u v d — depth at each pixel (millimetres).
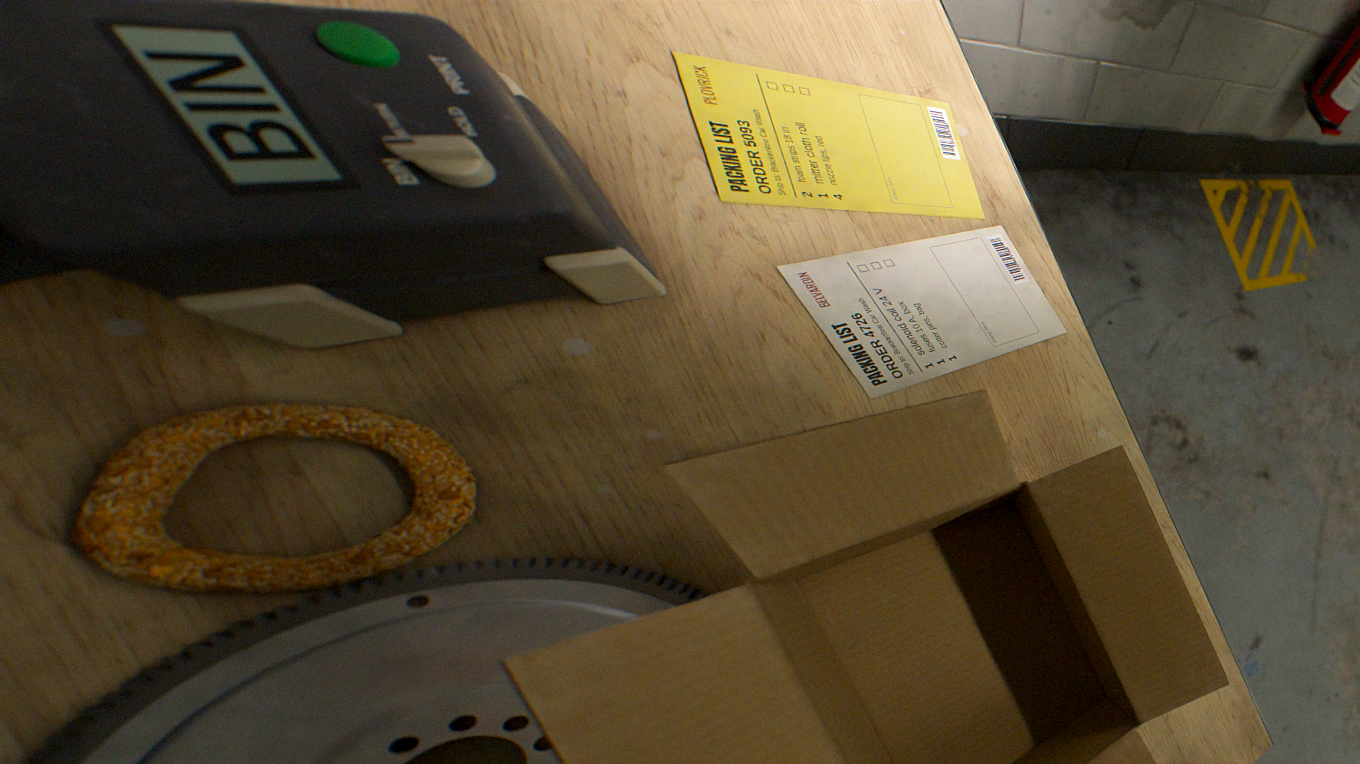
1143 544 430
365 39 265
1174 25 1187
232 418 275
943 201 520
